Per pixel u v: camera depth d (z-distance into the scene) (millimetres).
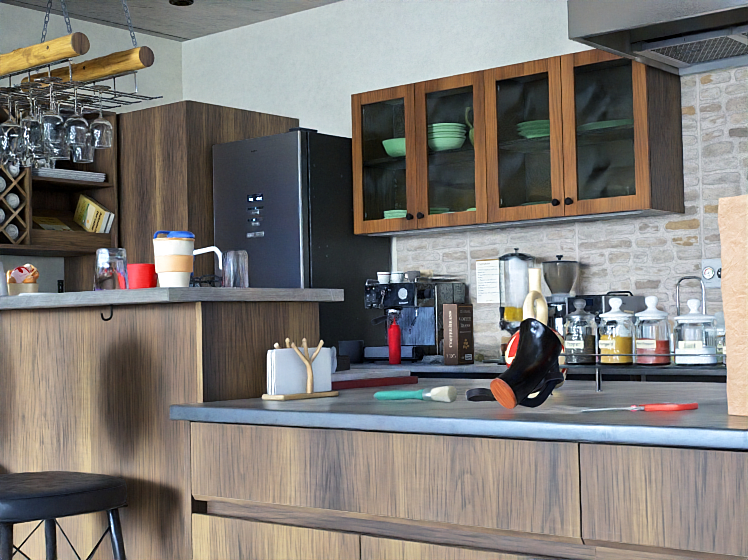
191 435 2478
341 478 2207
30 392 3009
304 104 6462
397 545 2119
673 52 4712
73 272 6342
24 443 3022
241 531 2377
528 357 2166
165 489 2666
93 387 2842
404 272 5985
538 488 1932
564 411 2089
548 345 2168
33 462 2996
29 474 2680
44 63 3701
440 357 5208
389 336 5301
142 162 6058
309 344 2858
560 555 1954
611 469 1847
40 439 2978
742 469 1711
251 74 6732
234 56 6825
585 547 1924
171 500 2653
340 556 2206
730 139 4893
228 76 6855
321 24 6389
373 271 5919
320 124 6383
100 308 2829
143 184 6051
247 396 2694
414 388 2937
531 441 1942
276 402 2512
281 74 6578
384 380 3081
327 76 6355
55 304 2760
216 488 2426
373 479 2157
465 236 5750
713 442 1719
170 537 2653
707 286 4885
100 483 2501
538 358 2166
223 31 6888
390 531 2187
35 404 2994
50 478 2603
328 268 5664
